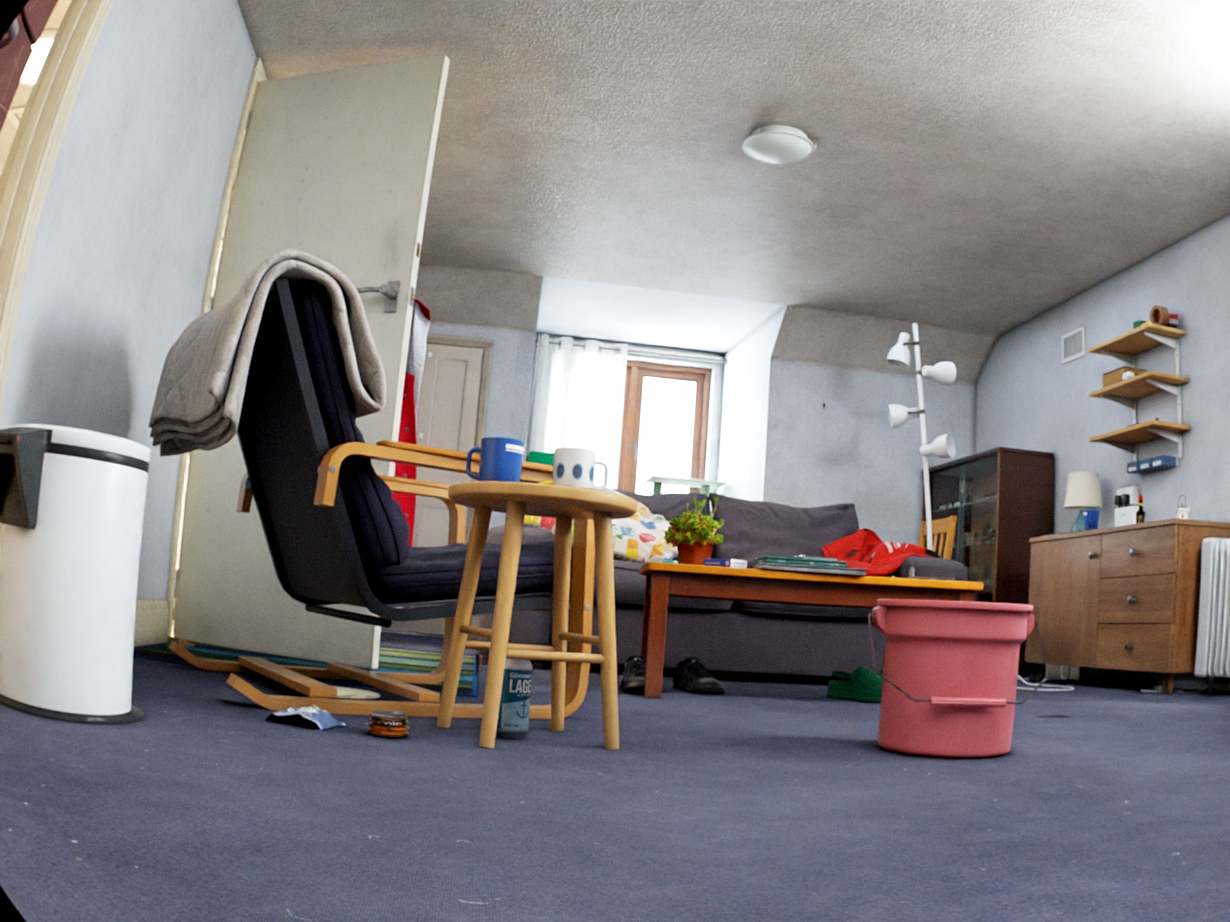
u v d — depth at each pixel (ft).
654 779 4.864
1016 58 9.673
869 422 20.436
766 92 11.242
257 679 7.585
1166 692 12.008
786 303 19.260
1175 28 8.172
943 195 13.548
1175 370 13.813
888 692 6.388
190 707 5.488
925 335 19.965
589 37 10.319
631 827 3.712
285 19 9.929
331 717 5.582
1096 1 8.203
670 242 16.508
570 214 15.581
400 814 3.547
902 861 3.282
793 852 3.414
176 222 9.026
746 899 2.779
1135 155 11.302
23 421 6.059
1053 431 17.515
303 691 6.379
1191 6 7.595
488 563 7.167
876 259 16.405
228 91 9.945
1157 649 11.846
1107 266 15.295
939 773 5.390
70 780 3.042
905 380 20.670
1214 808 3.773
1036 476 17.235
